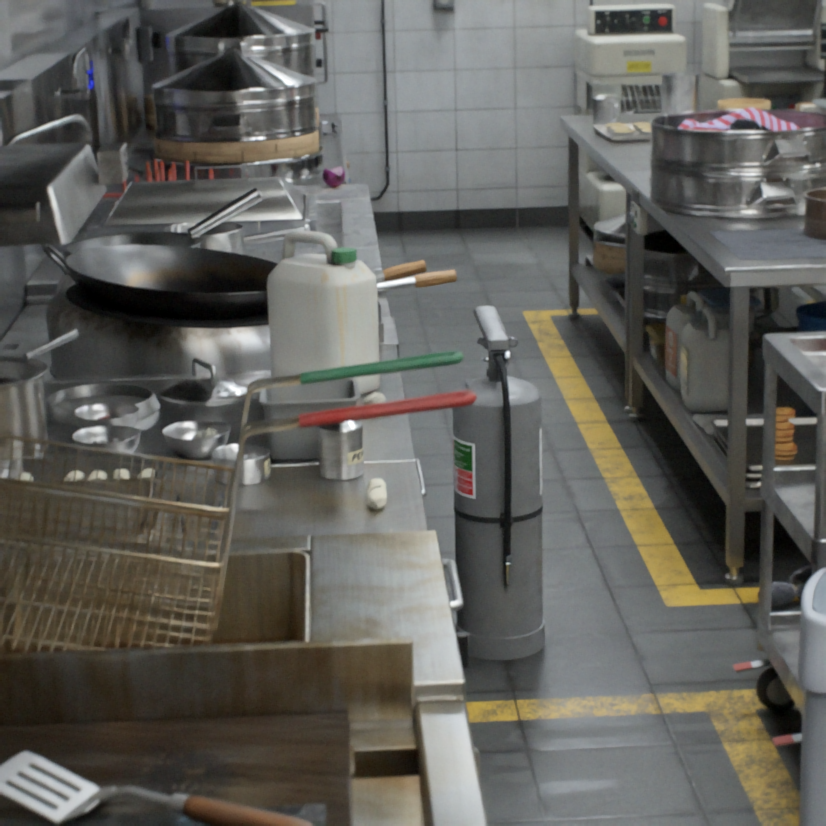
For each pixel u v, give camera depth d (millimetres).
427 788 1832
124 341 3662
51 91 5084
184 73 6081
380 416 2088
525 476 4214
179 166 6006
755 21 9107
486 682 4189
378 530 2724
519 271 8627
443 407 2088
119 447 3059
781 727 3925
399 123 9591
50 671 1982
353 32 9462
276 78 6013
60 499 2221
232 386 3480
